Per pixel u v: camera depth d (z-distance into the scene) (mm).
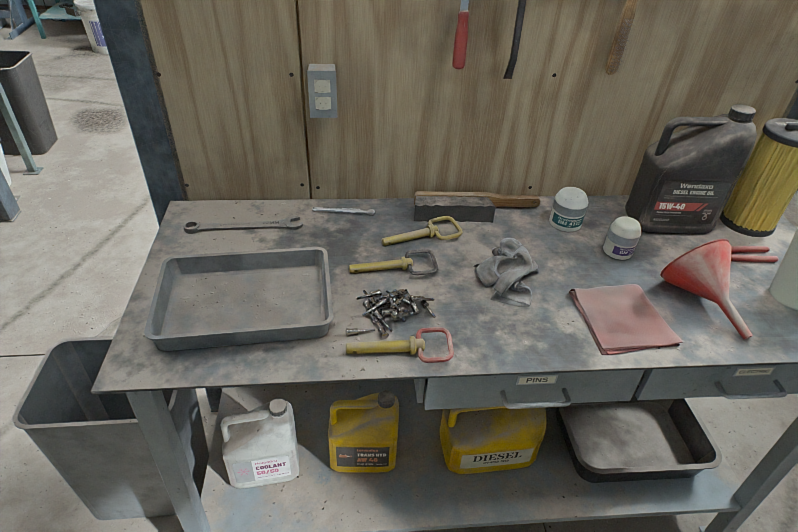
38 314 2336
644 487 1612
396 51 1245
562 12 1224
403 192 1481
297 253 1218
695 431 1682
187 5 1150
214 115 1302
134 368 1011
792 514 1805
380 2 1178
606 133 1423
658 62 1316
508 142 1414
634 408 1820
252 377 1006
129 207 2956
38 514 1703
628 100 1370
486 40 1247
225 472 1592
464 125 1373
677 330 1145
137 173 3220
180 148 1347
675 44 1292
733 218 1432
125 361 1023
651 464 1666
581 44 1272
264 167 1399
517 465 1616
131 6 1143
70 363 1591
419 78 1288
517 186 1501
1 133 3215
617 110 1385
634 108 1386
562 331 1128
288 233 1343
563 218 1372
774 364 1093
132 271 2566
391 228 1377
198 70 1234
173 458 1187
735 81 1365
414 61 1263
